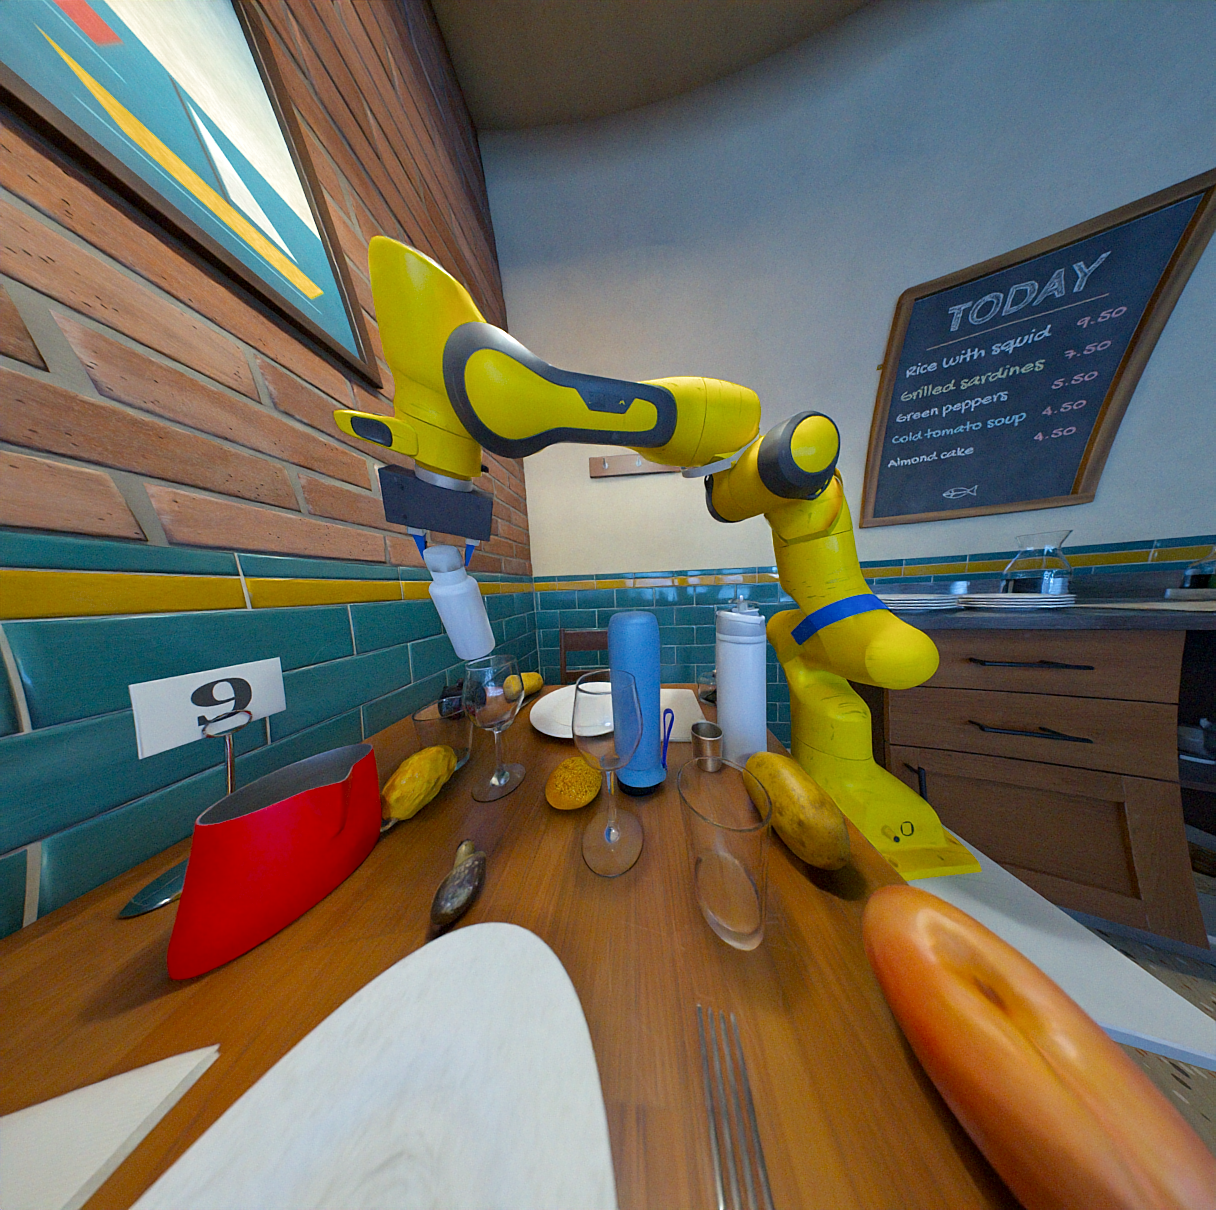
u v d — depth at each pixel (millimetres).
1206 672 1124
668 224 1145
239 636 403
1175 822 851
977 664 838
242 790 286
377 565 564
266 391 457
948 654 839
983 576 1185
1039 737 808
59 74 393
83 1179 198
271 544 431
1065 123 1078
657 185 1139
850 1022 200
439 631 709
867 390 1145
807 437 332
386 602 577
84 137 383
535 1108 167
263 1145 178
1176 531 1147
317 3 677
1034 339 1106
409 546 634
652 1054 186
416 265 278
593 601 1305
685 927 229
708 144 1122
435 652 695
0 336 332
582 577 1298
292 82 597
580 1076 170
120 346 373
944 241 1104
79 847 343
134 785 357
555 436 296
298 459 470
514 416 268
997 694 843
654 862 272
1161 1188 147
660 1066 183
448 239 907
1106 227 1072
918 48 1082
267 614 424
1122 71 1070
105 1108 213
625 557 1273
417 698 642
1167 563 1157
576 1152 158
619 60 1073
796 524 431
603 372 1203
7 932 330
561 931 231
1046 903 433
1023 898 432
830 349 1141
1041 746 850
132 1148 203
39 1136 213
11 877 326
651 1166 166
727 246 1137
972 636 831
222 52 512
